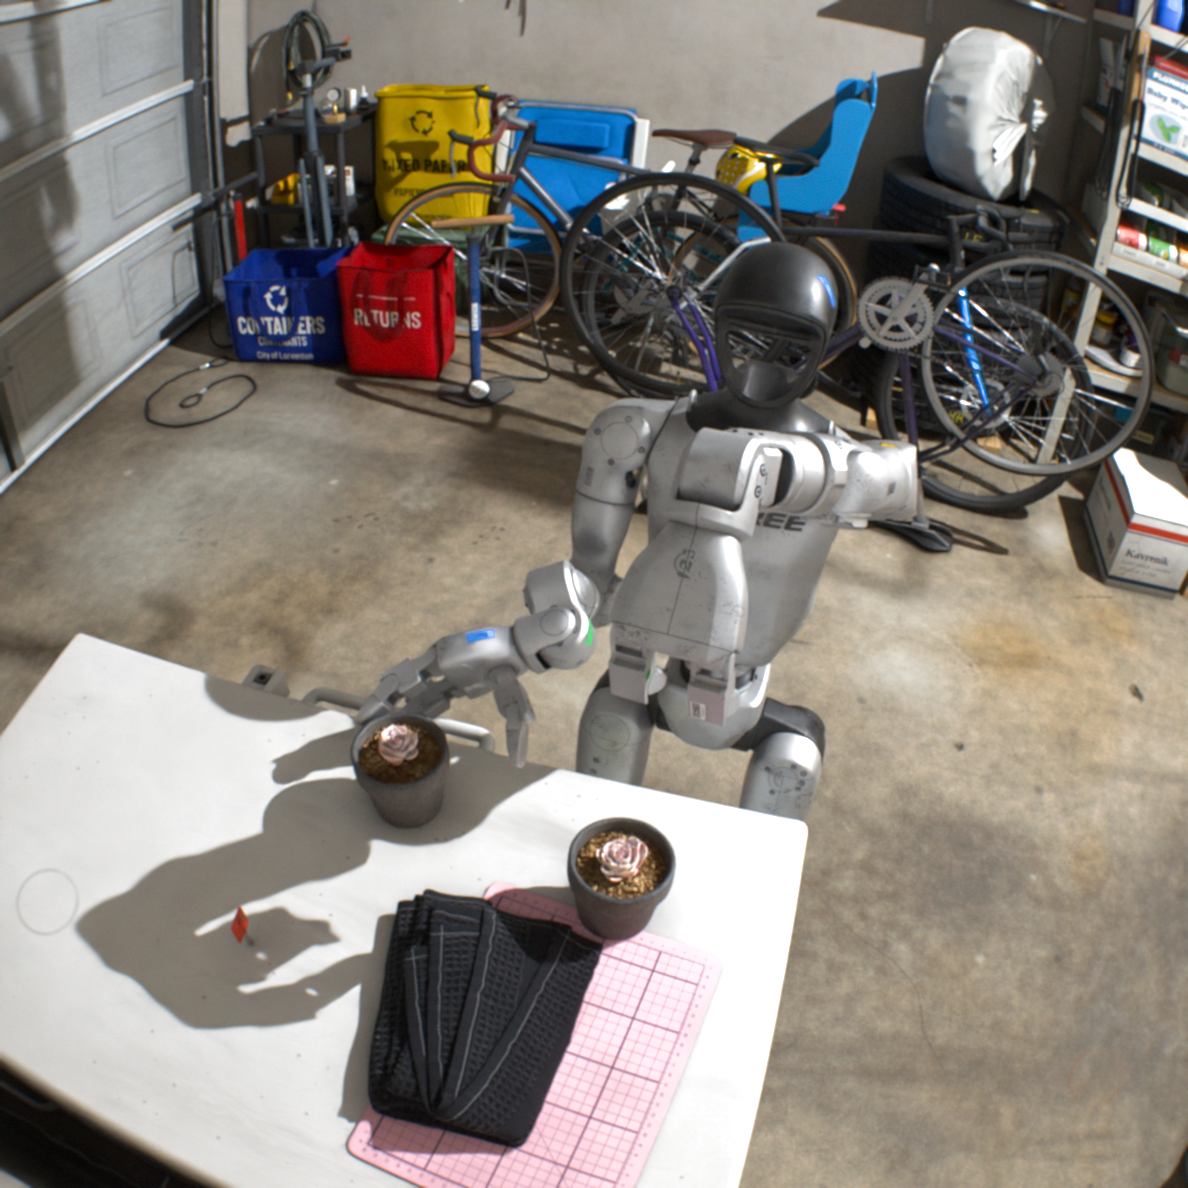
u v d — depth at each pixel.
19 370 2.638
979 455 2.427
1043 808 1.943
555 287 3.296
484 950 0.719
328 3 3.134
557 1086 0.668
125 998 0.677
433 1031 0.660
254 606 2.320
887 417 2.750
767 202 2.689
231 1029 0.676
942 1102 1.414
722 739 1.174
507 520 2.642
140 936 0.730
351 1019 0.701
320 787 0.884
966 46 2.323
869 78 2.930
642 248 3.621
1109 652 2.347
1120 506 2.508
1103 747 2.083
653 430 0.962
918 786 1.992
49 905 0.734
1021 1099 1.398
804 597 0.998
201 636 2.225
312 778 0.892
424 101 3.142
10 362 2.527
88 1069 0.612
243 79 3.393
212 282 3.262
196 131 3.149
